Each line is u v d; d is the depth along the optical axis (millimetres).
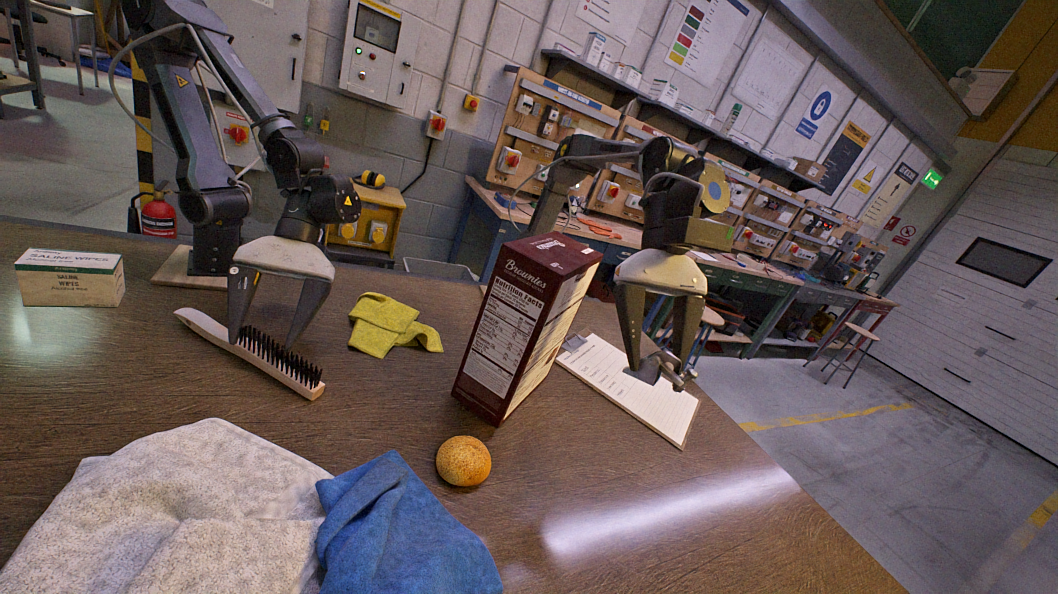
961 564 2174
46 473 365
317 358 612
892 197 4533
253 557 321
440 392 641
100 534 315
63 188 2352
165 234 1789
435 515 454
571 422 689
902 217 5519
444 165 2307
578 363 864
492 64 2130
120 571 296
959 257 4948
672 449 721
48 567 281
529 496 525
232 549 315
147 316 569
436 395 632
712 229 448
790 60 2919
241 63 580
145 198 1832
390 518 394
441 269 2063
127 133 3413
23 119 2962
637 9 2282
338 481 433
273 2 1569
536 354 594
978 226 4840
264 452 449
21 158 2481
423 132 2168
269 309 674
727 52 2670
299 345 624
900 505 2484
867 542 2062
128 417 435
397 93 1893
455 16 1951
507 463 561
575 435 663
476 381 611
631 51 2402
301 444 478
